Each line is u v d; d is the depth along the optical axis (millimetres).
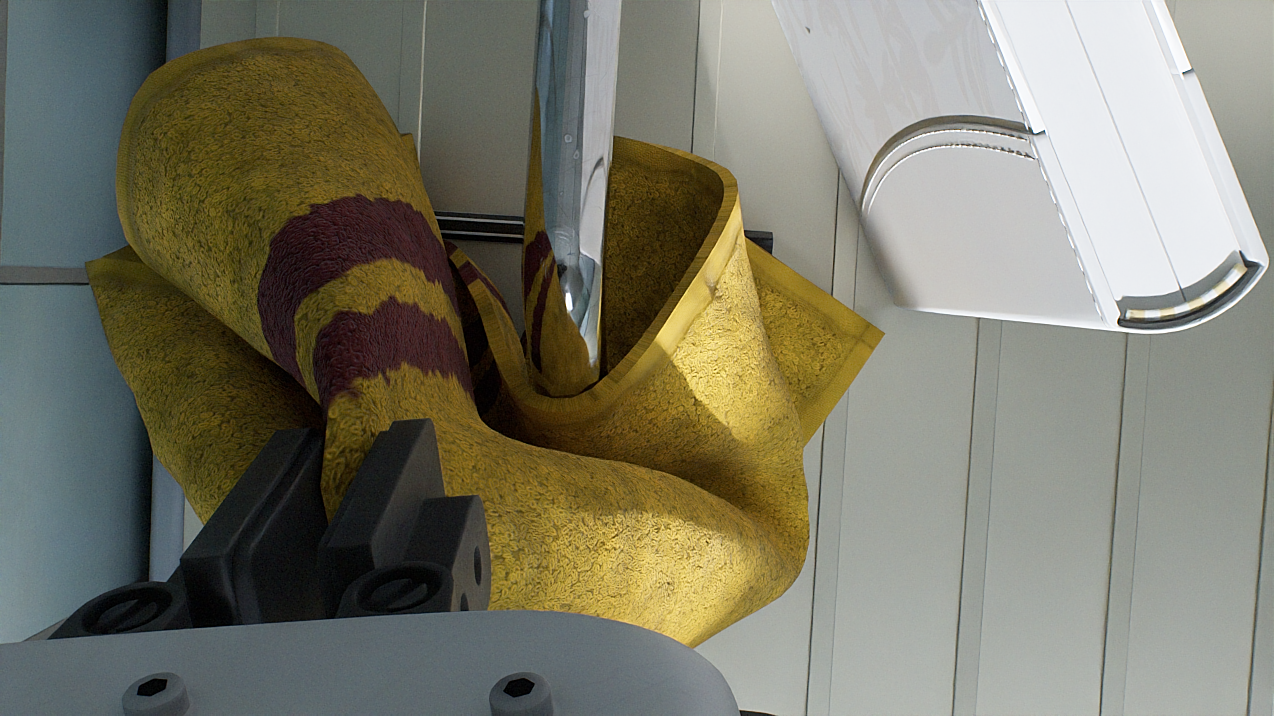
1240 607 351
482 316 295
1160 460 350
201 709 84
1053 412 350
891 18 222
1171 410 349
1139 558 351
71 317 328
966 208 223
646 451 288
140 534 378
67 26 318
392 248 202
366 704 83
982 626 353
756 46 347
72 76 321
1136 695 353
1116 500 349
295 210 197
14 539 306
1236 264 172
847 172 337
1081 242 171
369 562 132
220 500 194
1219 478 349
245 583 135
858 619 354
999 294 225
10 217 296
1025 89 170
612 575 222
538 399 269
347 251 191
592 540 214
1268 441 349
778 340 344
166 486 355
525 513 198
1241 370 348
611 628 91
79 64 325
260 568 138
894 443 351
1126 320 174
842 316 344
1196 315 172
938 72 206
